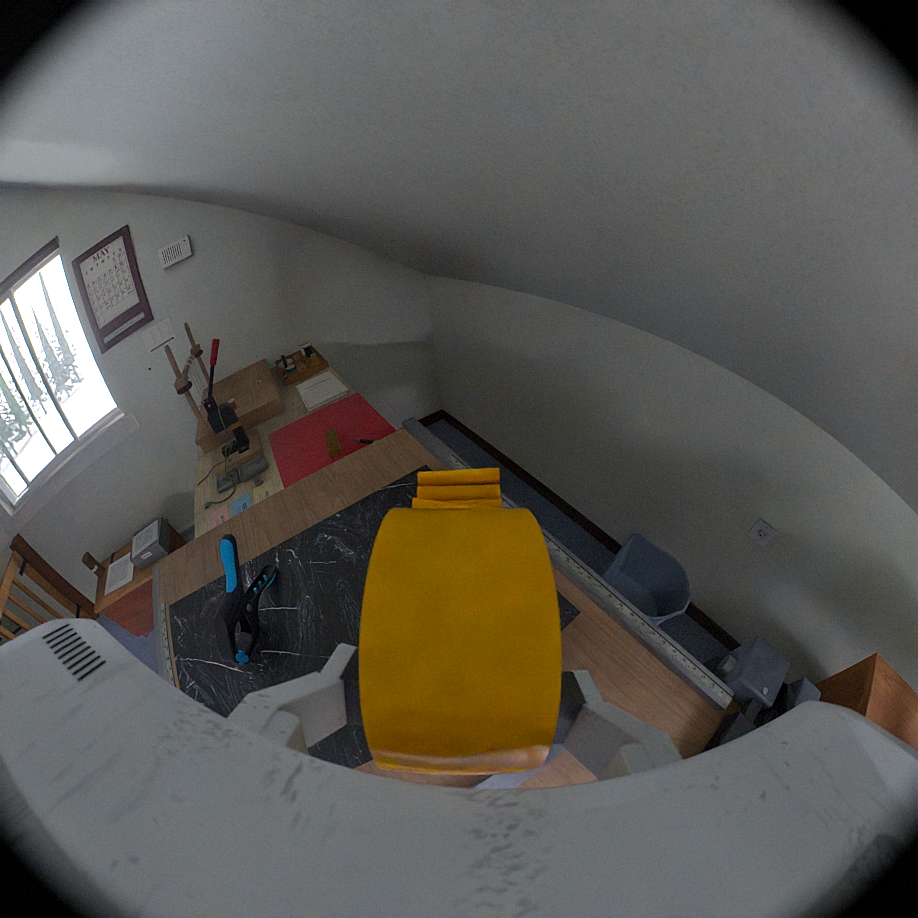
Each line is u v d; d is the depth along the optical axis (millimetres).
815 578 515
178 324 971
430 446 618
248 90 148
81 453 805
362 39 96
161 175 382
